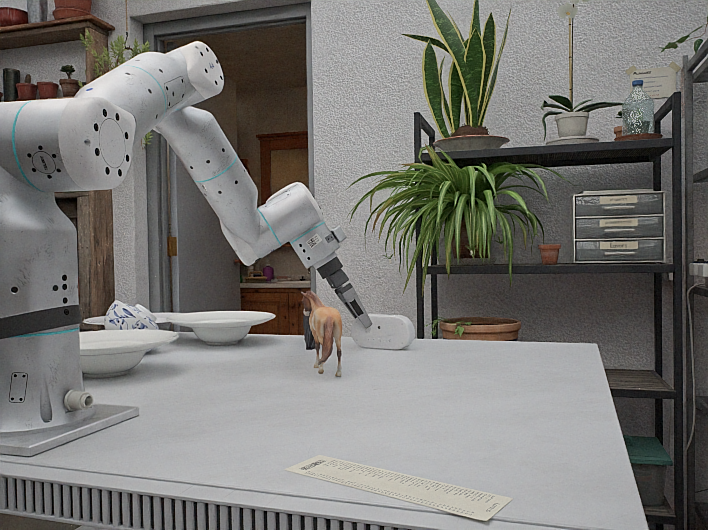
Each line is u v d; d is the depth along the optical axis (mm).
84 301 2759
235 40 3559
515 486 616
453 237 2186
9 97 2897
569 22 2151
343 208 2556
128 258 2836
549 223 2341
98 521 649
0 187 797
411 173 2008
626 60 2256
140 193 2874
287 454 727
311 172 2694
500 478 638
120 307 1451
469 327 2088
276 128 4622
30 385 797
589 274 2308
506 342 1589
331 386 1096
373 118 2513
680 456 1895
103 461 713
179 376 1212
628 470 655
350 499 591
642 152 2117
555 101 2117
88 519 653
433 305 2402
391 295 2512
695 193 2206
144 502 629
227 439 790
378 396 1013
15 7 2971
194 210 3157
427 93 2148
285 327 4158
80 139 770
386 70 2495
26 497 678
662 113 2047
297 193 1401
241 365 1321
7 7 2808
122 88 910
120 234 2845
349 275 2557
